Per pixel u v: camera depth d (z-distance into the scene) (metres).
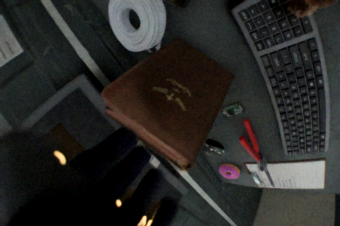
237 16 0.212
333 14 0.115
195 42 0.316
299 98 0.235
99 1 0.359
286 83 0.233
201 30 0.287
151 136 0.201
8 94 0.222
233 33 0.253
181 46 0.302
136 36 0.326
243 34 0.229
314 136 0.255
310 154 0.310
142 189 0.079
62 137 0.227
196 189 0.599
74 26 0.337
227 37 0.266
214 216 0.692
